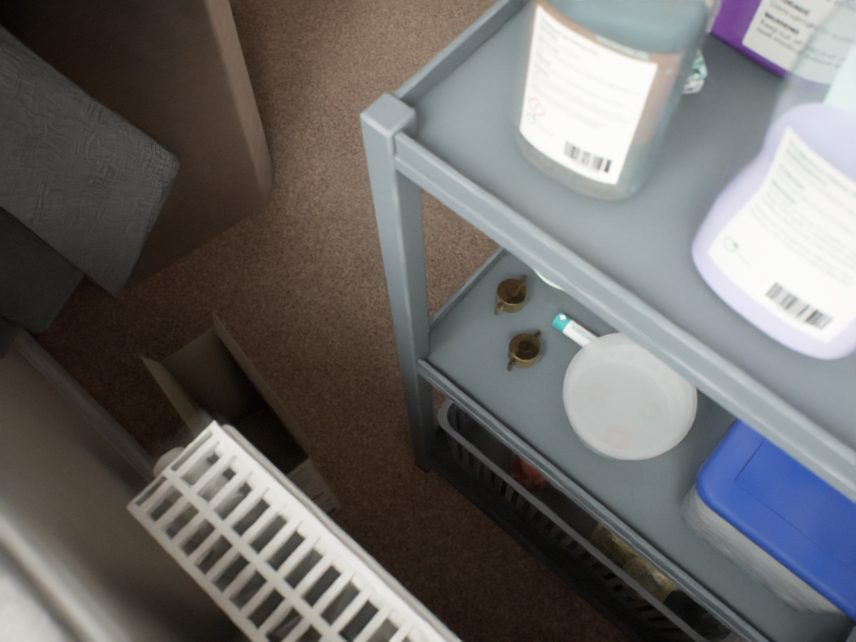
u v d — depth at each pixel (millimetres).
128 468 864
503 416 647
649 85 295
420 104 401
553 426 642
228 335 796
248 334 1118
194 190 1064
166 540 370
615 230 367
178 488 380
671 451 631
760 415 325
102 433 930
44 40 747
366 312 1128
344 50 1340
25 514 375
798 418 310
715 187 376
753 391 316
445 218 1192
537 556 924
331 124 1273
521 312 687
